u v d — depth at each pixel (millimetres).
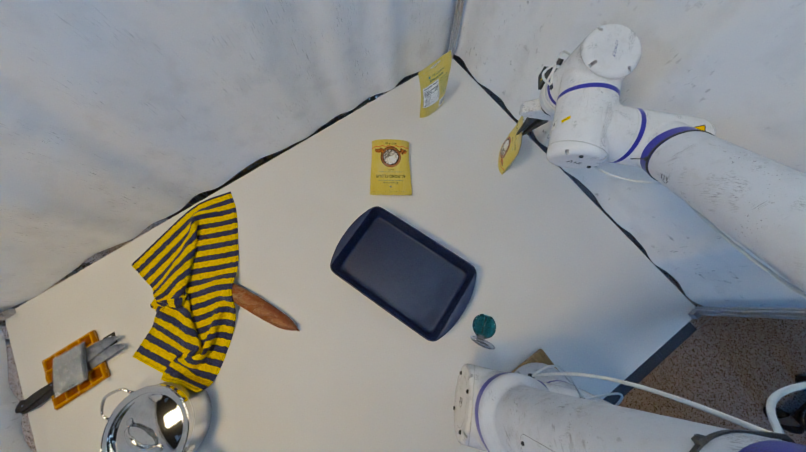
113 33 537
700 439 181
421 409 798
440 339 850
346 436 783
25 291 878
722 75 539
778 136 517
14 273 816
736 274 724
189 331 848
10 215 680
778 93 496
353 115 1095
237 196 1005
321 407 805
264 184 1017
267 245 950
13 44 471
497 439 461
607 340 839
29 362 859
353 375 827
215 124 825
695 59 550
